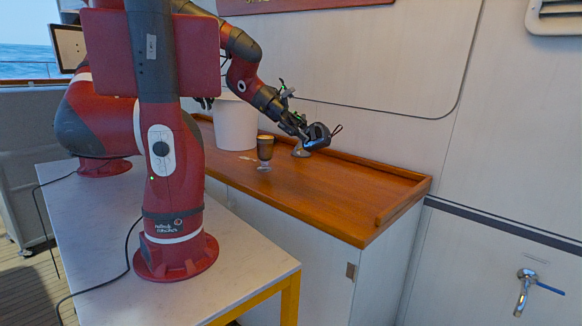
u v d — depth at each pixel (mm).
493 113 1010
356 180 1208
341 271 914
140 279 675
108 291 637
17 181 1863
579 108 868
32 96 1817
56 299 1700
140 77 566
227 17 1760
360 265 886
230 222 919
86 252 755
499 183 1050
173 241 672
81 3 3150
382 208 989
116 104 645
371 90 1275
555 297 1024
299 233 999
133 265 703
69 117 618
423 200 1242
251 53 845
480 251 1150
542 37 882
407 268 1383
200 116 2199
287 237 1046
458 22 1007
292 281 747
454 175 1143
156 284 662
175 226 661
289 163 1365
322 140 923
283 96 931
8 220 1958
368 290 1018
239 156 1428
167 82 579
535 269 1043
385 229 920
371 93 1278
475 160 1082
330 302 982
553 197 959
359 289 943
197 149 689
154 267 677
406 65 1154
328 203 1006
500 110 995
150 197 649
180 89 631
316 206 982
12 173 1833
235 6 1670
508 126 992
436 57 1077
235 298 634
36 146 1896
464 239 1178
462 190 1138
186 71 620
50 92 1884
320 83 1439
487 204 1092
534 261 1037
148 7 520
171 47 570
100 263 719
